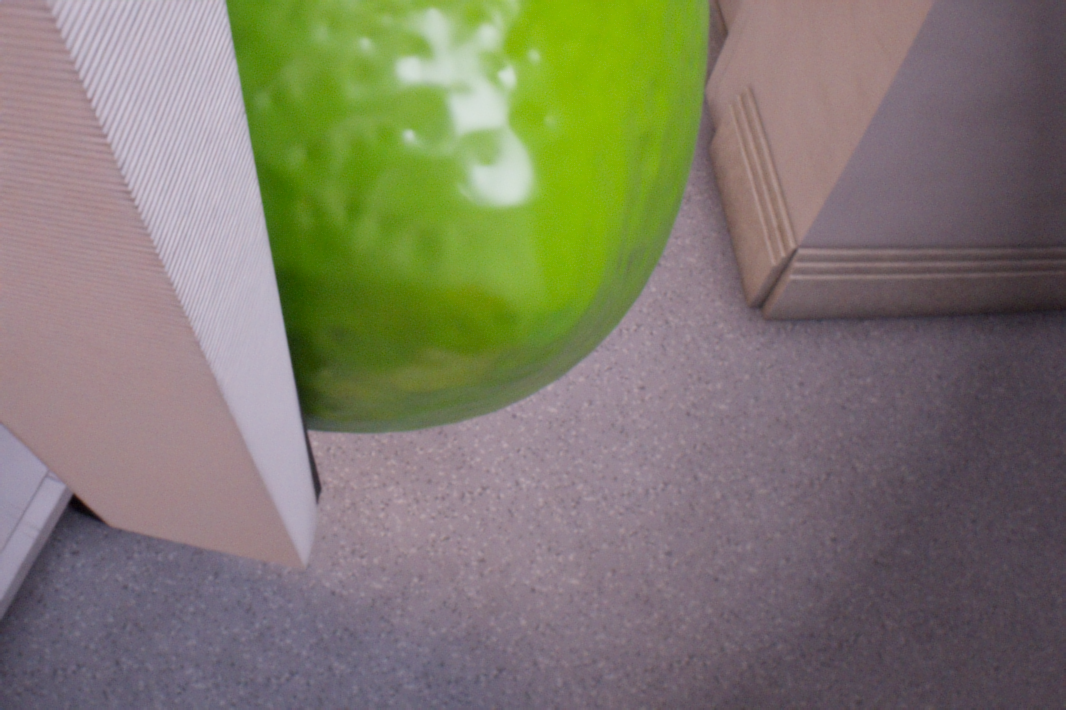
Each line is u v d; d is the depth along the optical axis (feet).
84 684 3.903
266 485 0.186
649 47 0.220
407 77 0.198
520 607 4.183
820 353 4.915
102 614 4.068
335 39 0.199
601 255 0.200
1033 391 4.825
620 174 0.208
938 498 4.494
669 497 4.480
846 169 4.419
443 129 0.196
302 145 0.197
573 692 3.986
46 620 4.034
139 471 0.197
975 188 4.526
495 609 4.175
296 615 4.121
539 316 0.193
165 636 4.038
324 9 0.199
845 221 4.643
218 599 4.138
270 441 0.184
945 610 4.173
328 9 0.199
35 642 3.980
